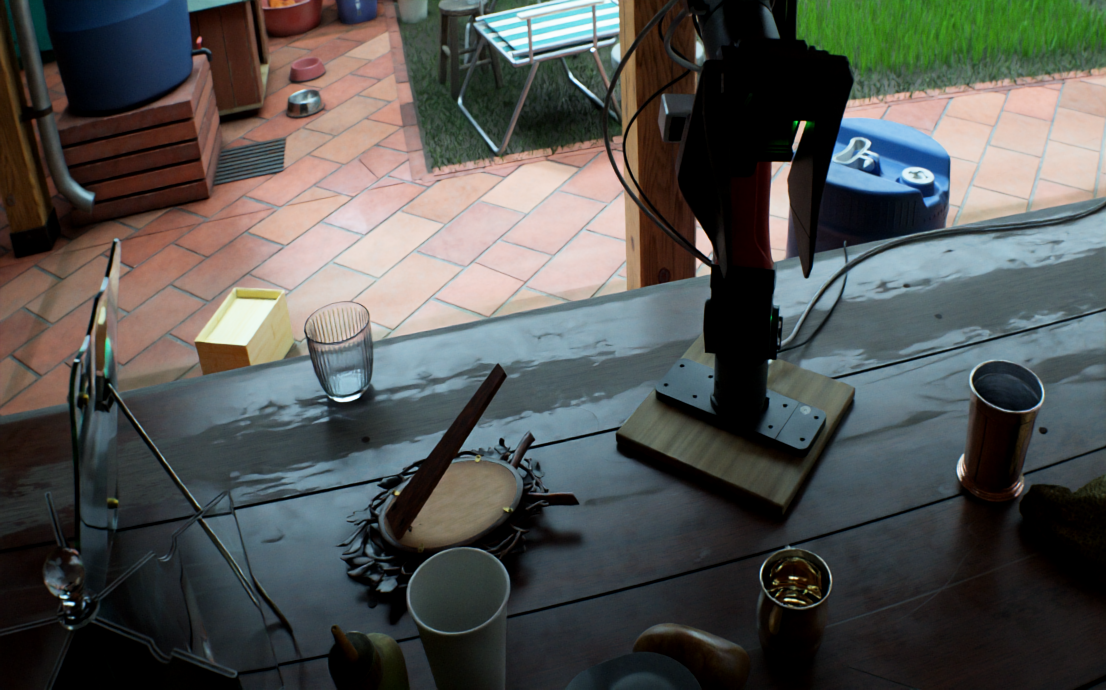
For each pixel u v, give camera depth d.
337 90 4.532
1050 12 4.772
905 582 0.912
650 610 0.919
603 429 1.137
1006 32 4.374
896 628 0.870
